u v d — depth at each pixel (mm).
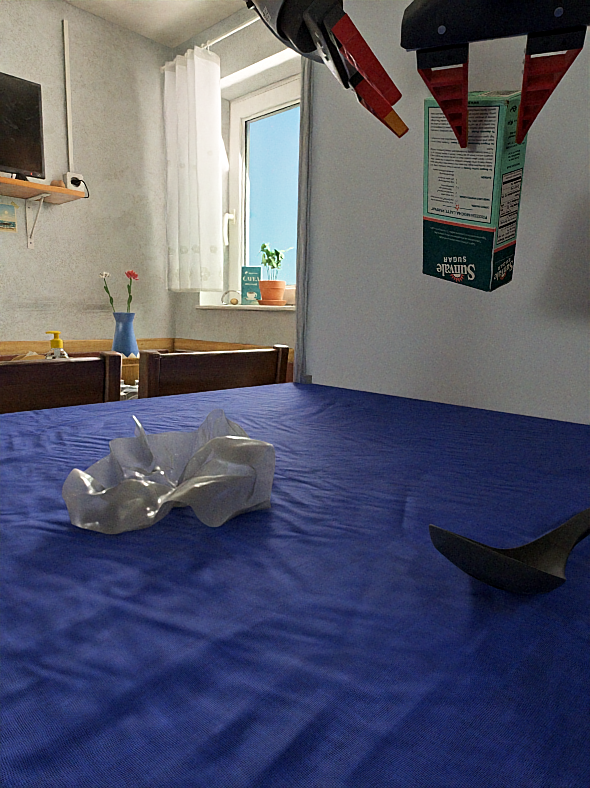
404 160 933
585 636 255
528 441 654
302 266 1102
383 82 493
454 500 438
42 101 2026
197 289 2188
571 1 352
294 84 2101
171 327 2564
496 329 846
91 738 187
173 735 190
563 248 766
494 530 379
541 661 235
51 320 2153
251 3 585
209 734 190
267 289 2136
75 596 279
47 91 2034
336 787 170
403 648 242
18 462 514
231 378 1135
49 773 173
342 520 390
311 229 1100
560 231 766
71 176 2098
